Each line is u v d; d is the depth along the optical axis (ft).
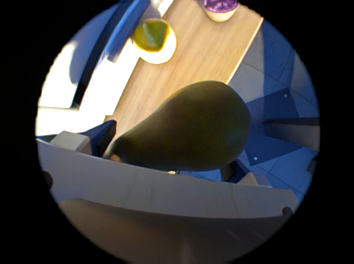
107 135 0.246
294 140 1.672
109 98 0.640
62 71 0.408
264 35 2.570
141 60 0.714
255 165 2.866
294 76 2.491
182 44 0.649
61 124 0.523
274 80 2.624
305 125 1.320
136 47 0.513
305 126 1.323
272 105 2.644
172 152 0.215
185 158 0.214
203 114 0.195
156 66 0.694
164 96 0.695
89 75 0.661
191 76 0.652
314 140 1.198
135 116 0.749
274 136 2.325
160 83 0.696
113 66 0.551
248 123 0.215
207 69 0.629
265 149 2.748
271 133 2.418
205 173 3.175
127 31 0.462
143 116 0.736
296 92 2.516
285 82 2.563
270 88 2.663
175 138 0.206
